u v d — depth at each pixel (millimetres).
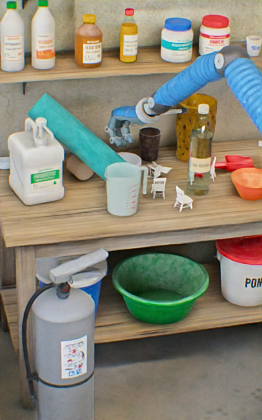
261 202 3510
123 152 3669
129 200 3347
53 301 3148
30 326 3438
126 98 3759
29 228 3275
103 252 3167
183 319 3766
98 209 3412
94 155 3460
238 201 3509
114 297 3877
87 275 3157
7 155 3734
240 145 3930
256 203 3502
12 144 3404
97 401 3668
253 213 3438
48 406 3278
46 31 3372
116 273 3773
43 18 3357
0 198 3452
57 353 3158
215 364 3901
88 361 3233
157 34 3669
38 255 3322
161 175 3663
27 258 3304
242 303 3851
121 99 3755
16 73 3397
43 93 3655
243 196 3516
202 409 3653
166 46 3537
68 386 3225
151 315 3691
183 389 3754
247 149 3899
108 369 3842
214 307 3846
